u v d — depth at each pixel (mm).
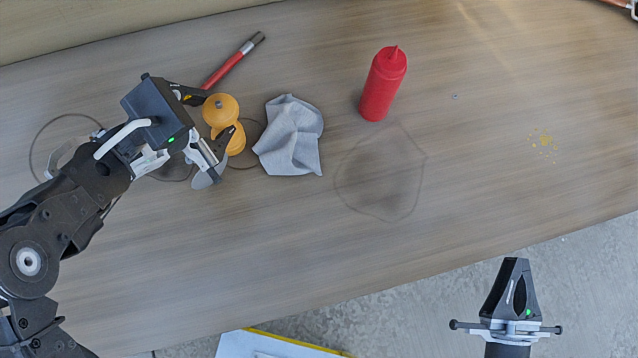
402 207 796
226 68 831
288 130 799
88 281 730
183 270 745
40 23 756
